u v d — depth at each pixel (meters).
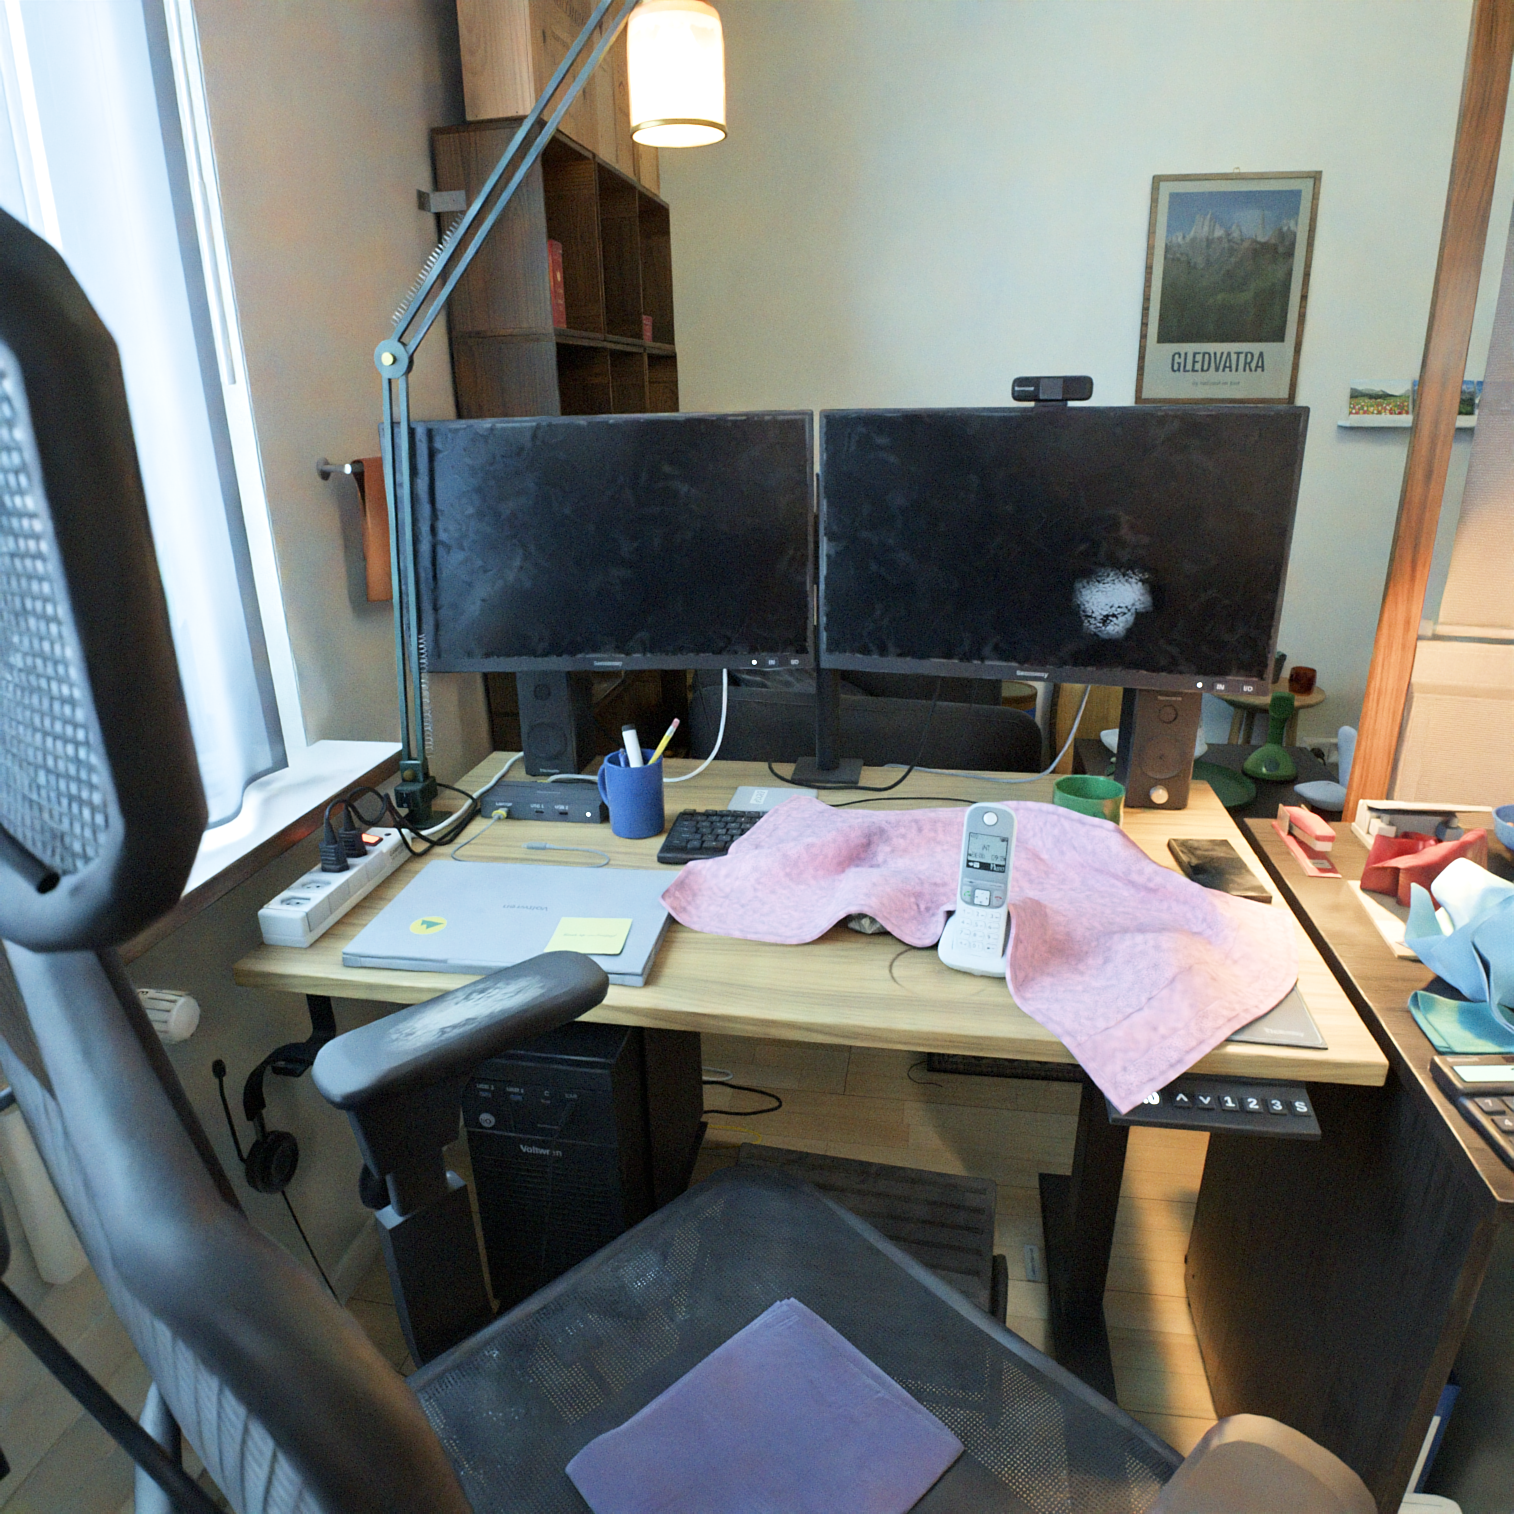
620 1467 0.704
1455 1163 0.751
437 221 1.688
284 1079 1.378
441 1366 0.788
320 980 1.021
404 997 1.008
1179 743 1.325
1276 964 0.971
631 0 1.002
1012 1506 0.682
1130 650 1.195
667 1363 0.799
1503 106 1.080
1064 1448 0.722
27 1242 0.880
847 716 1.963
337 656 1.469
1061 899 1.118
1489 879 0.952
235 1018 1.273
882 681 2.556
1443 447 1.212
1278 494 1.089
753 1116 1.913
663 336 2.457
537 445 1.246
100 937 0.206
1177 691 1.307
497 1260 1.198
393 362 1.166
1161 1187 1.706
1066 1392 0.789
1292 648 2.794
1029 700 2.809
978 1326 0.855
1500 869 1.170
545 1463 0.722
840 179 2.603
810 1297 0.858
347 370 1.455
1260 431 1.075
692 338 2.807
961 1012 0.934
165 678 0.183
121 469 0.168
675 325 2.803
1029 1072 2.007
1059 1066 2.020
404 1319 0.842
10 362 0.158
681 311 2.788
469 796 1.445
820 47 2.505
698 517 1.268
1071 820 1.151
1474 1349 0.953
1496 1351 0.915
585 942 1.031
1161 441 1.109
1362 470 2.608
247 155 1.213
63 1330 0.919
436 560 1.301
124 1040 0.241
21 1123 0.830
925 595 1.251
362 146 1.456
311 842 1.424
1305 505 2.664
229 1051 1.263
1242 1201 1.261
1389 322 2.481
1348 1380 0.916
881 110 2.530
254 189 1.230
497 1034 0.794
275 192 1.270
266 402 1.281
